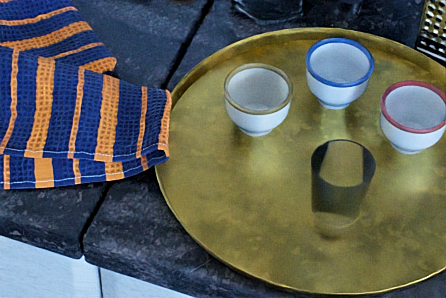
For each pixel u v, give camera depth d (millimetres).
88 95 1006
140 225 952
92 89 1012
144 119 1003
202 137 1015
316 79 1006
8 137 994
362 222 956
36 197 969
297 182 983
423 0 1155
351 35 1099
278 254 931
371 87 1064
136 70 1076
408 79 1072
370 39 1097
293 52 1093
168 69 1079
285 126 1027
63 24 1098
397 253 935
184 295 989
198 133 1019
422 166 1000
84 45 1074
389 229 952
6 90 1006
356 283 914
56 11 1106
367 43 1100
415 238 946
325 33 1101
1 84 1008
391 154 1008
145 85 1063
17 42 1078
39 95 1005
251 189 977
